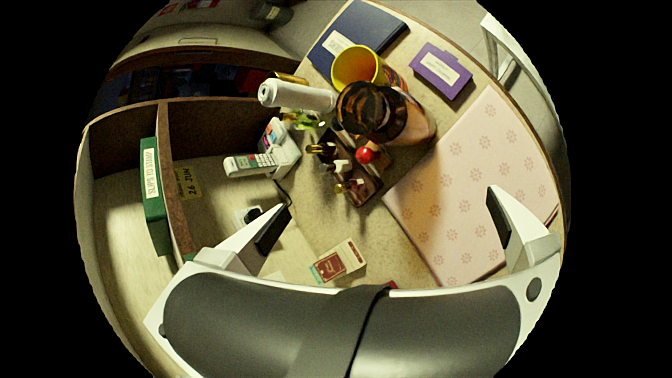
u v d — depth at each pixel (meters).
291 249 0.552
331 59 0.403
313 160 0.522
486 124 0.239
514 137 0.206
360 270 0.481
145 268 0.304
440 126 0.307
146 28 0.656
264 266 0.482
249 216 0.472
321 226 0.543
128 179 0.369
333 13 1.309
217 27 1.323
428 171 0.328
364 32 0.332
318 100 0.401
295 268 0.524
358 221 0.462
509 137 0.213
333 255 0.481
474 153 0.265
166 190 0.246
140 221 0.349
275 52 1.413
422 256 0.359
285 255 0.531
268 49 1.392
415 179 0.347
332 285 0.549
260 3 1.310
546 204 0.169
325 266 0.452
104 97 0.894
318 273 0.432
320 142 0.476
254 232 0.100
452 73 0.251
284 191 0.623
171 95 1.918
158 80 1.583
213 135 0.519
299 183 0.571
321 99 0.406
